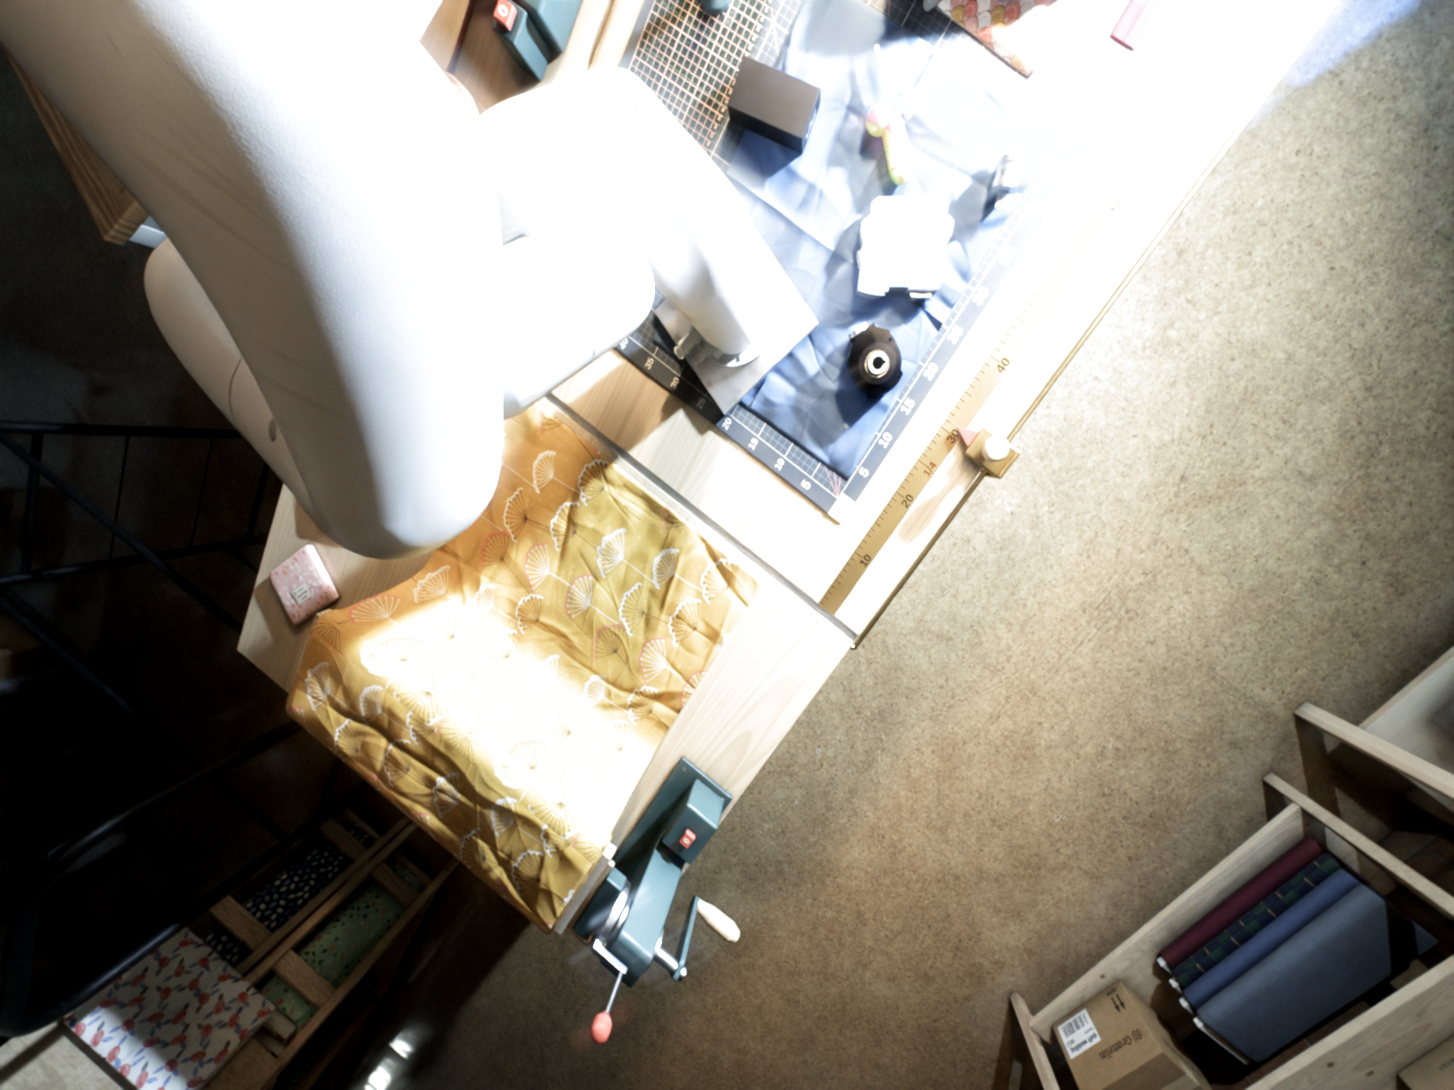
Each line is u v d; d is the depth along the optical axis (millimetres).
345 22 102
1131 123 535
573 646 819
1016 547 1486
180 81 93
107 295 2027
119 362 2085
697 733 803
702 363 670
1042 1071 1562
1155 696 1487
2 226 2072
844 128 589
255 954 1620
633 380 708
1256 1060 1323
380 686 681
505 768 676
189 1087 1288
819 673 738
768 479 696
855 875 1829
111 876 2880
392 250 126
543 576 804
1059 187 557
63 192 1970
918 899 1794
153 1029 1326
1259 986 1285
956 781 1673
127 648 2364
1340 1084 1090
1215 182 1222
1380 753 1206
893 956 1864
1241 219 1225
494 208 149
